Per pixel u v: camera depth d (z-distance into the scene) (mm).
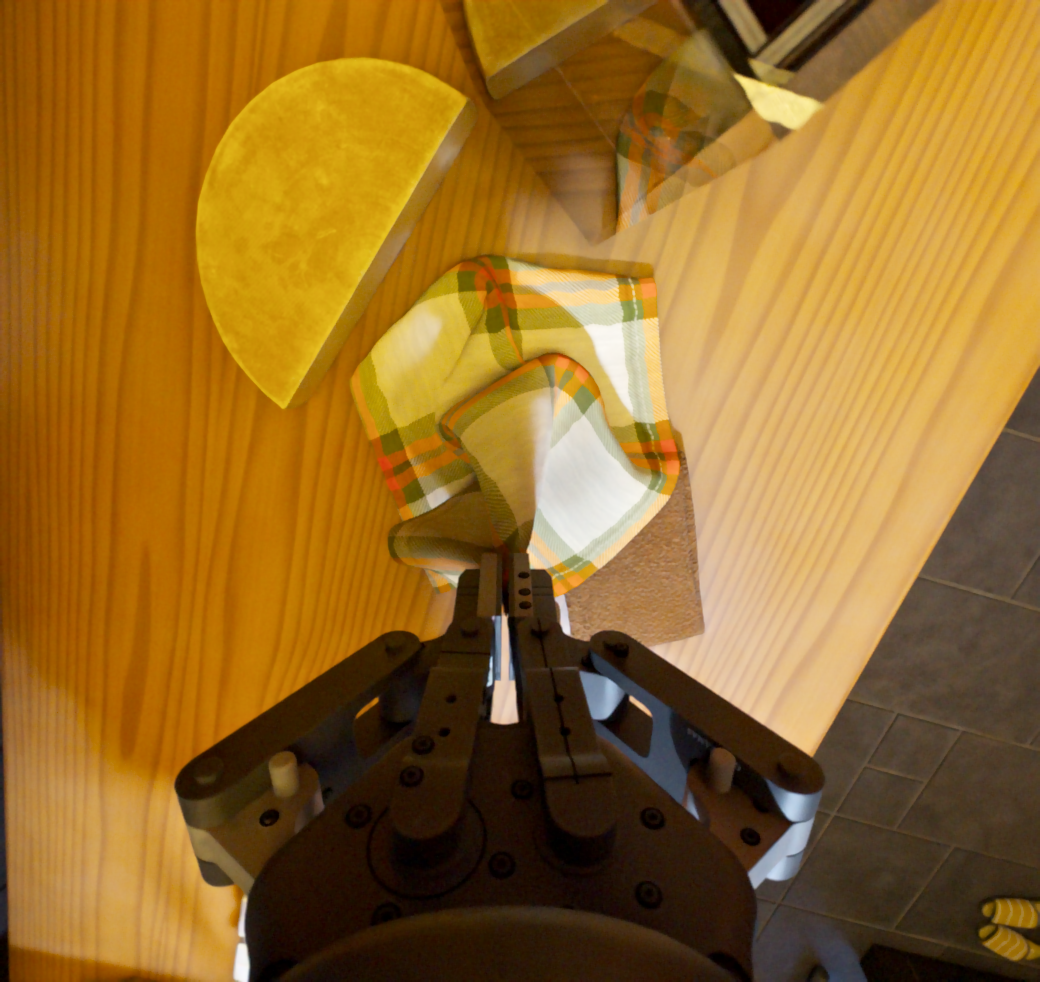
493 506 204
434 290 248
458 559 213
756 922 96
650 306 256
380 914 92
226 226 230
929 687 1253
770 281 255
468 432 221
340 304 236
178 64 237
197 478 297
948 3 220
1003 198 240
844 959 1541
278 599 318
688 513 280
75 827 382
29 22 234
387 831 105
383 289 262
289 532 304
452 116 215
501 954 64
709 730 126
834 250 250
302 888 96
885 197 242
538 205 248
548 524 276
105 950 422
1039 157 235
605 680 148
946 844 1400
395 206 224
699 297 258
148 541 310
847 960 1542
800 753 121
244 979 363
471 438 218
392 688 147
